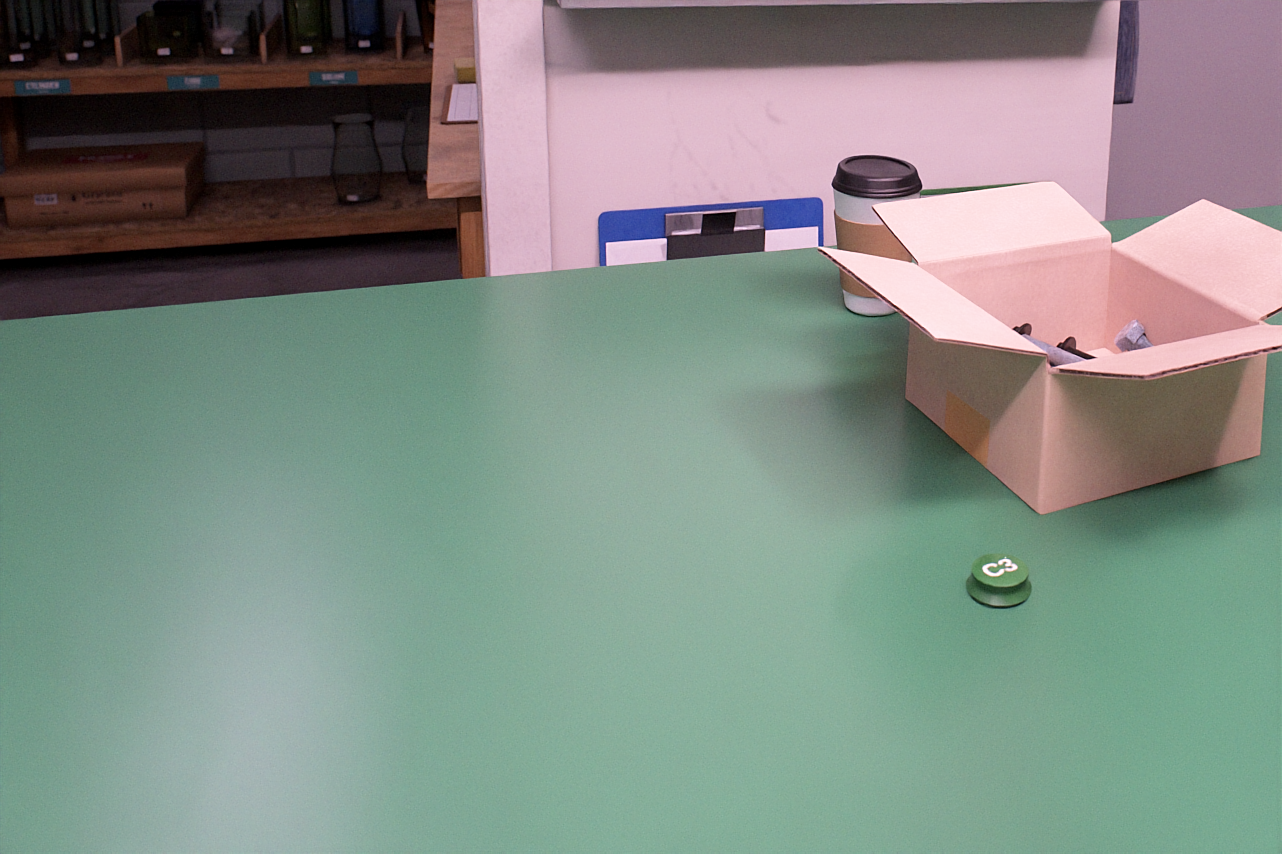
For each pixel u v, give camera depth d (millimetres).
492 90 1186
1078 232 857
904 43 1336
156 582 594
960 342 638
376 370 821
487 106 1188
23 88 3238
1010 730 520
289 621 570
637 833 461
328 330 879
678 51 1254
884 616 591
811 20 1295
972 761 502
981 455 731
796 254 1067
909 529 664
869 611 594
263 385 794
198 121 3774
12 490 666
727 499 685
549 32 1207
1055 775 497
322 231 3568
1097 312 873
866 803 479
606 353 860
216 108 3781
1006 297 831
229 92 3783
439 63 1932
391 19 3893
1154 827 473
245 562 612
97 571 601
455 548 631
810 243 1342
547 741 504
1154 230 870
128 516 647
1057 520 678
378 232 3622
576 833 460
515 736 506
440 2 2500
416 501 671
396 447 726
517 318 912
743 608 593
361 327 886
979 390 729
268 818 461
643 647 562
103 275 3440
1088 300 866
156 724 504
